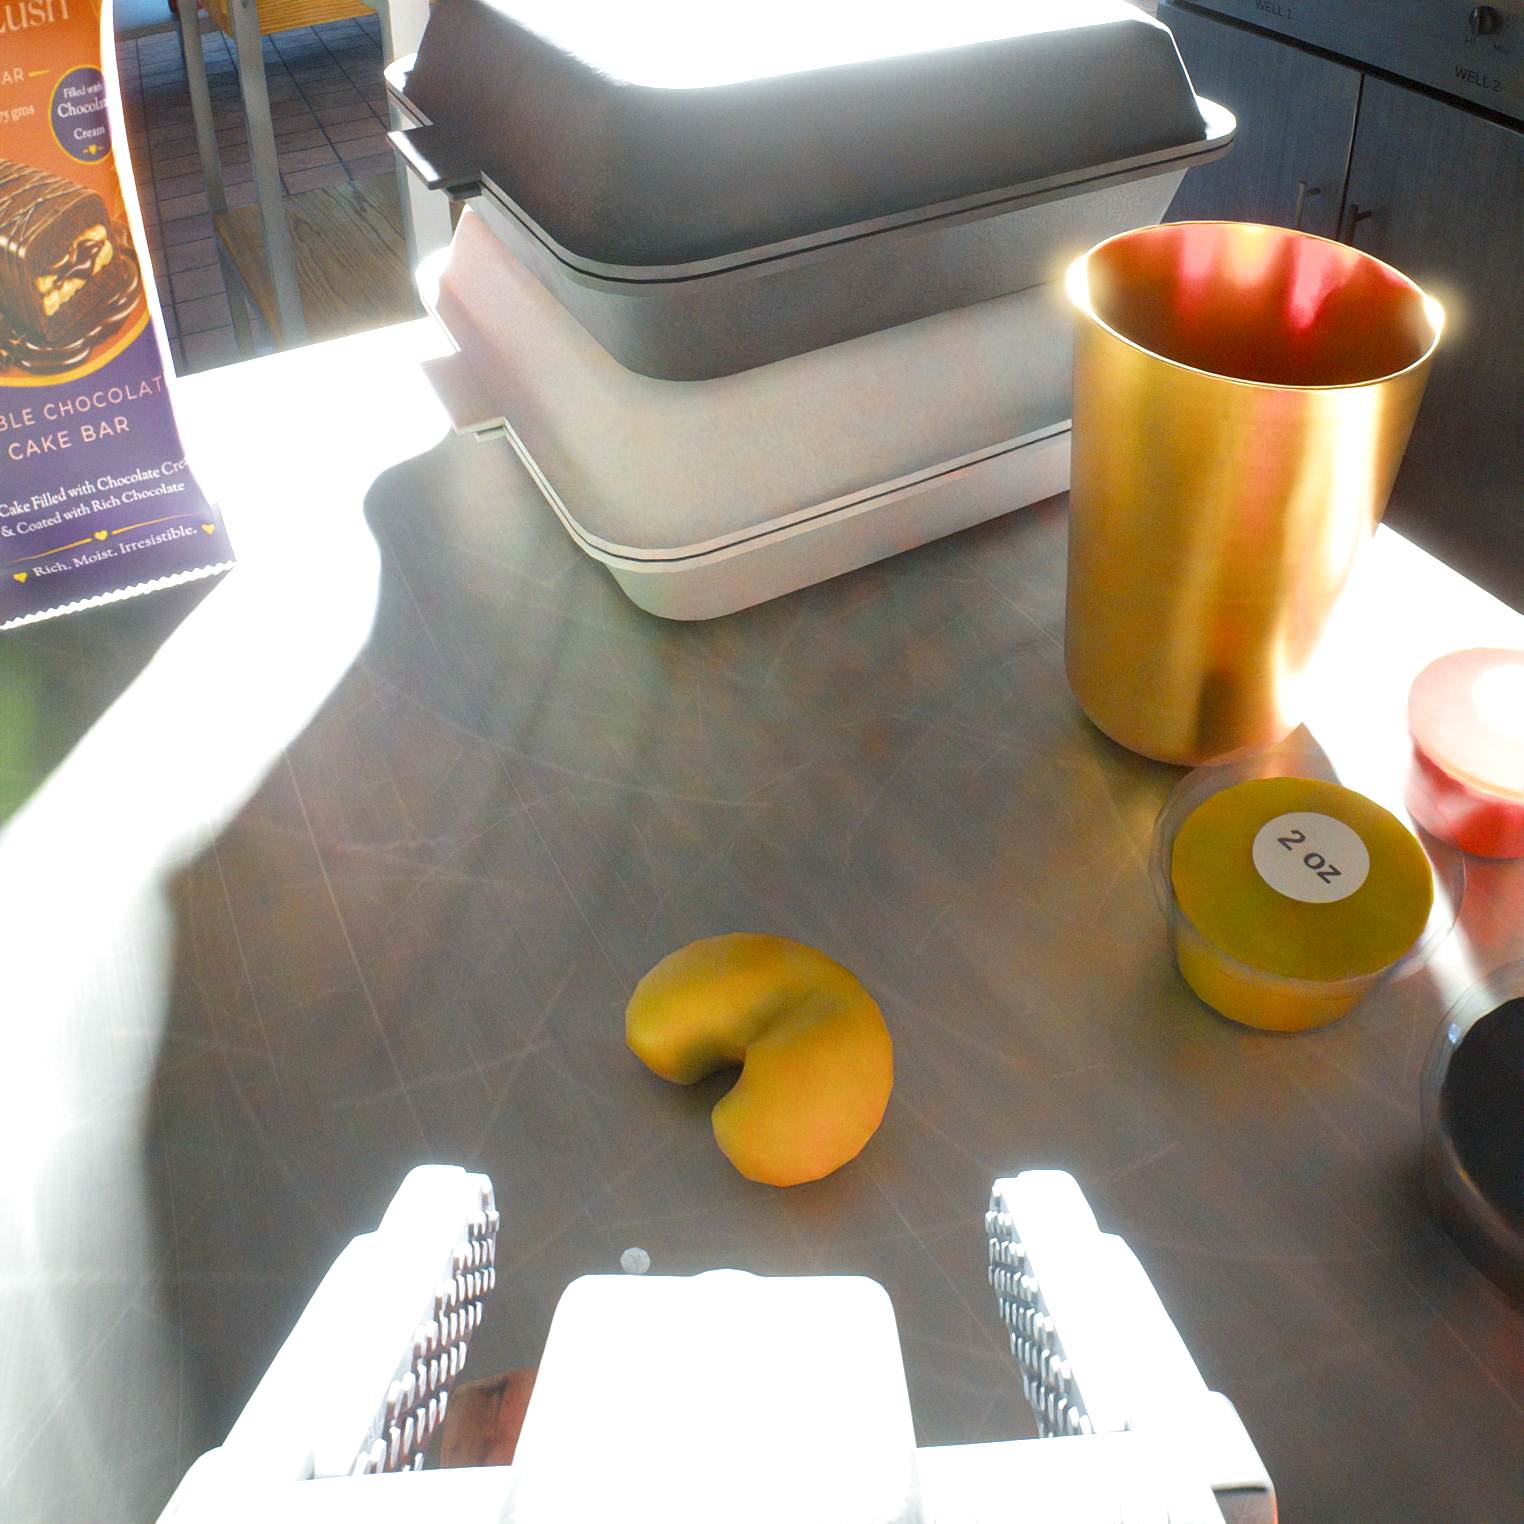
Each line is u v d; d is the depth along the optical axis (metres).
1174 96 0.350
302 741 0.293
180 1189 0.186
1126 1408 0.096
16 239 0.281
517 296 0.370
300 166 3.063
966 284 0.336
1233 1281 0.180
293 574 0.352
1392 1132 0.203
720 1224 0.191
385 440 0.418
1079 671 0.297
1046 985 0.241
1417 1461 0.156
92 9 0.275
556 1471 0.061
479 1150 0.201
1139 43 0.342
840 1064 0.200
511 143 0.321
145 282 0.307
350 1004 0.227
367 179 1.684
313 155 3.133
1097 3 0.362
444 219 0.720
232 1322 0.169
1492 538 1.746
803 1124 0.192
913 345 0.340
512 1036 0.225
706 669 0.327
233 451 0.407
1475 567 1.721
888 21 0.336
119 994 0.220
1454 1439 0.158
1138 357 0.244
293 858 0.260
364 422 0.427
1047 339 0.360
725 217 0.281
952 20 0.339
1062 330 0.362
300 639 0.327
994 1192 0.145
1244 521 0.247
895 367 0.336
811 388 0.324
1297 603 0.259
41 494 0.305
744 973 0.215
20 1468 0.155
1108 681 0.286
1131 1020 0.232
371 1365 0.100
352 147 3.184
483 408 0.355
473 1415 0.147
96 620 0.325
